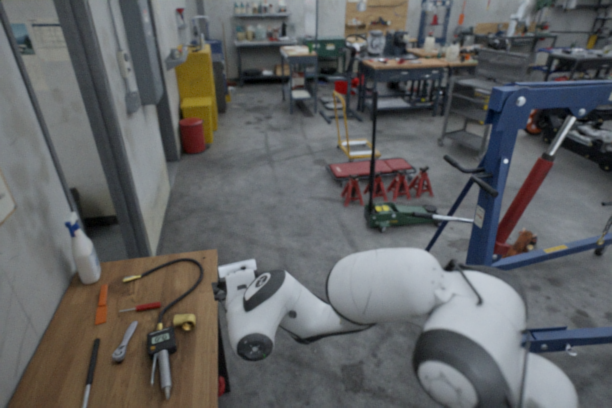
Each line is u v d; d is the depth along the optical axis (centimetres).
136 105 249.9
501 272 52.2
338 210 354.1
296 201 368.9
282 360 211.6
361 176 417.3
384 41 614.3
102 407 98.3
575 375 203.7
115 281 140.4
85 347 114.6
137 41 263.6
